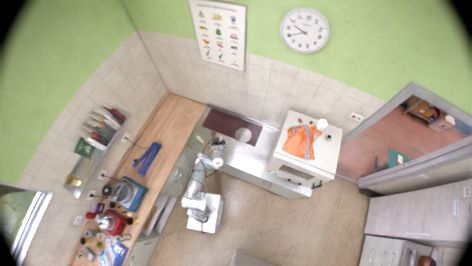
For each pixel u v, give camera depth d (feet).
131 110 5.988
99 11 3.412
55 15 2.518
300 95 4.703
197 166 4.563
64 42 2.970
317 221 8.048
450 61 2.028
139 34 4.920
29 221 3.277
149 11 3.944
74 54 3.321
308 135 4.546
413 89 2.858
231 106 6.800
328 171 4.270
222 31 3.794
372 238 6.784
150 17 4.130
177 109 7.431
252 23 3.356
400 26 2.120
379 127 10.174
